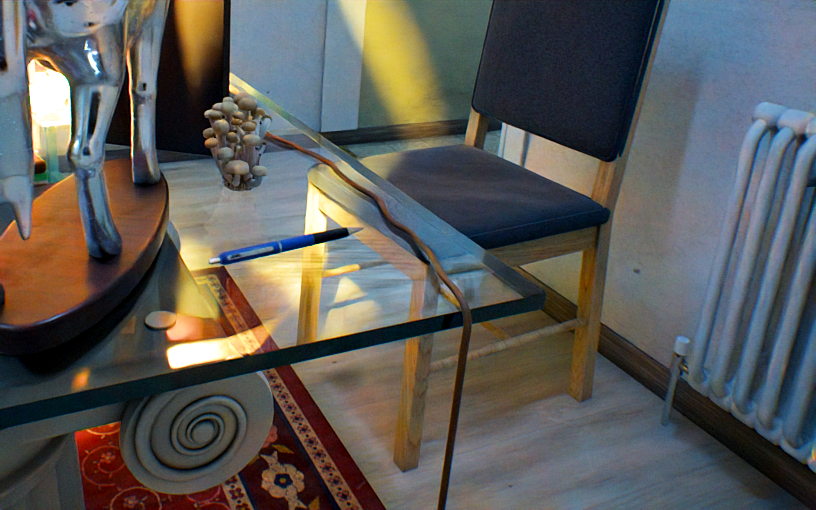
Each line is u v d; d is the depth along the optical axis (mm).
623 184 1665
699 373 1390
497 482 1351
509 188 1477
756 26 1348
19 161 373
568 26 1476
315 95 3109
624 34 1369
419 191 1445
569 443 1459
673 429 1514
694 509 1313
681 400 1558
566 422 1519
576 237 1422
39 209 579
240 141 698
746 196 1395
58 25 396
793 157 1258
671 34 1515
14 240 526
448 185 1489
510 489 1337
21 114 358
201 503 1269
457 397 504
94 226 480
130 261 502
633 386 1646
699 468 1411
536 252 1380
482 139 1758
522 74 1591
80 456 1364
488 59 1684
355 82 3144
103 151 454
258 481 1322
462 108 3441
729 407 1361
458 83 3388
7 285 465
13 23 347
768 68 1335
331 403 1545
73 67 427
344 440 1434
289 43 2988
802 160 1169
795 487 1348
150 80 606
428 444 1439
